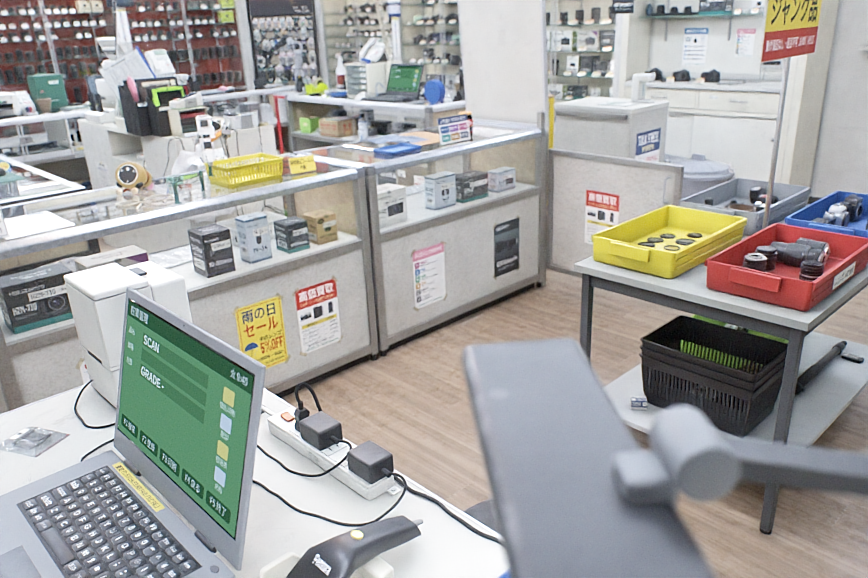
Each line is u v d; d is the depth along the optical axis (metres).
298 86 6.694
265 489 0.976
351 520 0.911
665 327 2.574
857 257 2.108
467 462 2.579
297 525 0.907
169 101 4.141
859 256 2.120
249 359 0.784
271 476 1.007
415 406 2.963
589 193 3.803
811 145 5.358
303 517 0.921
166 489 0.935
